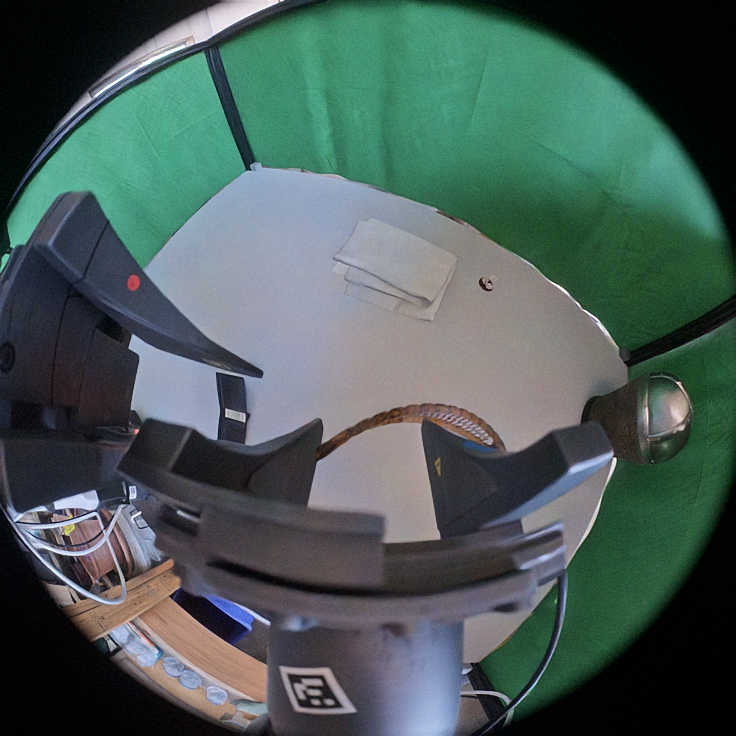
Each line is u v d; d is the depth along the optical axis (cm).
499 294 40.5
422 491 31.6
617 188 13.4
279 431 34.2
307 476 11.5
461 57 9.9
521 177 26.7
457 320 38.9
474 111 20.0
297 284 41.0
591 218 22.6
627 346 34.7
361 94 24.6
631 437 18.9
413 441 33.7
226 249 44.4
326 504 31.2
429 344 37.7
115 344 6.5
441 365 36.7
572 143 13.7
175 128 23.5
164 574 42.6
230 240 45.2
